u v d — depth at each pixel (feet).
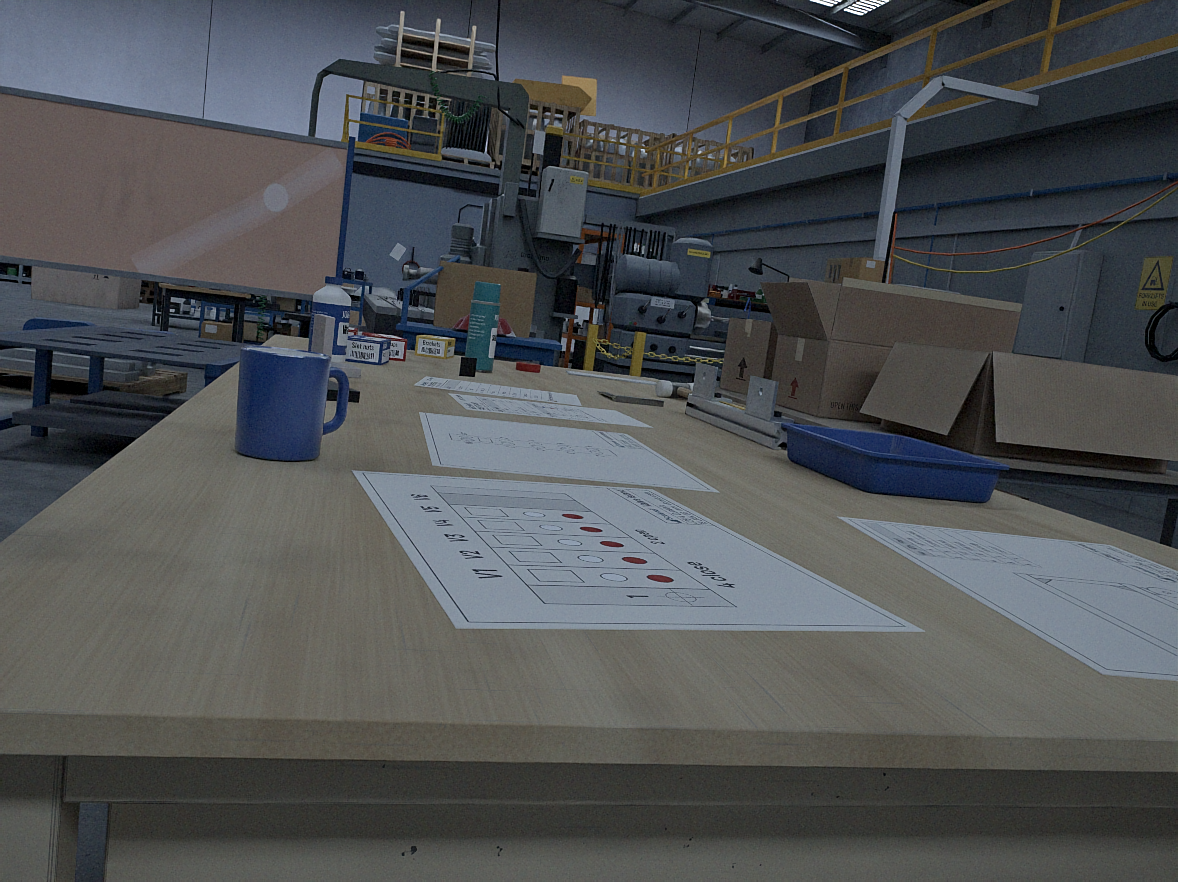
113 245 19.894
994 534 3.320
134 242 19.974
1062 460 8.099
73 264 19.766
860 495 3.808
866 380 9.649
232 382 4.781
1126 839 1.981
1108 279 27.636
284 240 20.622
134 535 1.999
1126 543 3.502
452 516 2.532
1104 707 1.729
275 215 20.509
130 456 2.759
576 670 1.575
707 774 1.578
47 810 1.353
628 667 1.619
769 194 50.928
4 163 19.237
